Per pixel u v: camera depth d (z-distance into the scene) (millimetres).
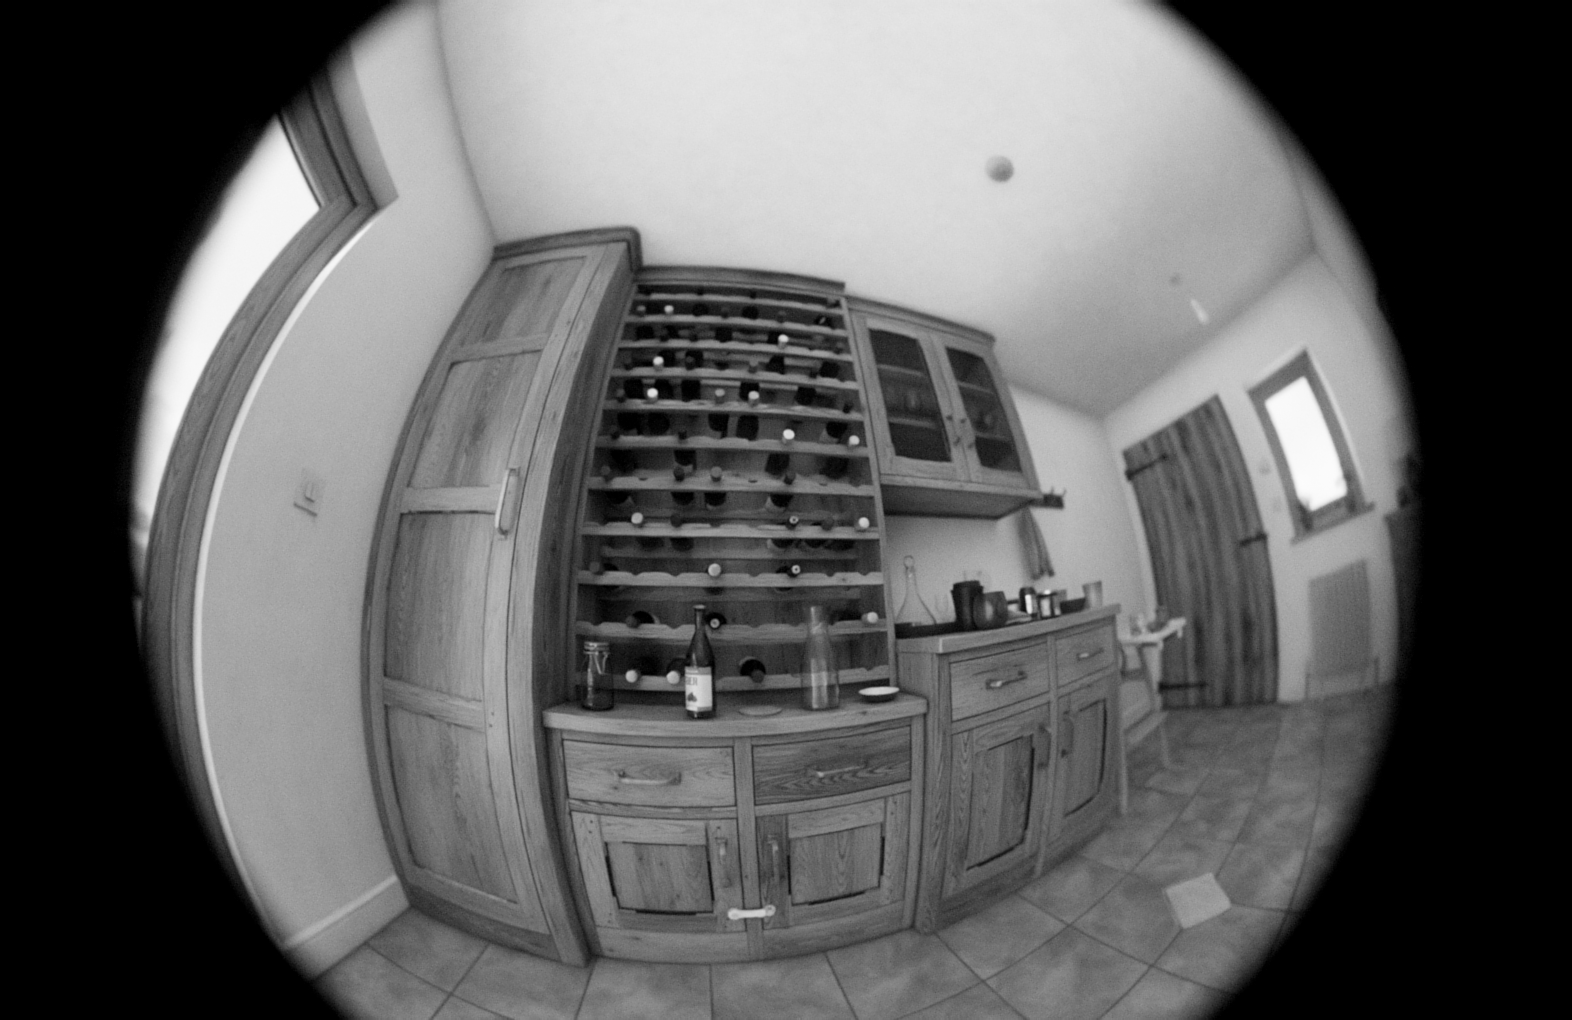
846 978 439
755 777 700
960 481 1281
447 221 588
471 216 692
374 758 430
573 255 970
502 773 538
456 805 481
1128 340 1381
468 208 655
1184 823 447
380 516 614
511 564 677
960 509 1530
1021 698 795
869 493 1109
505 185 691
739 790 685
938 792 692
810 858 661
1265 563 816
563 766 625
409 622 581
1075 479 1913
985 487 1294
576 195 847
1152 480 1772
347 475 489
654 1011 300
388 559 595
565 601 847
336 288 287
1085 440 2074
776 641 1115
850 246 1211
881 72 485
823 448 1125
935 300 1458
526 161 636
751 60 467
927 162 794
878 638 1050
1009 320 1501
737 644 1092
